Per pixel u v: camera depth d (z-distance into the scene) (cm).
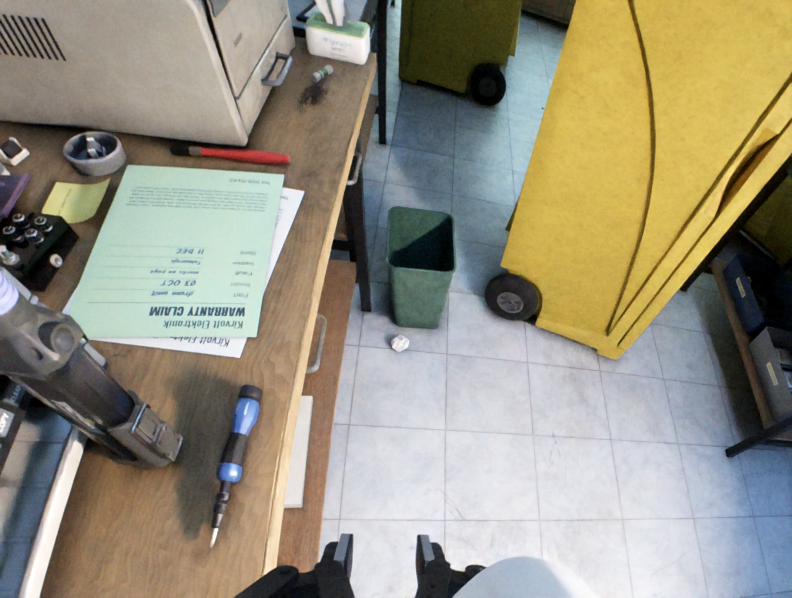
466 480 123.5
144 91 43.4
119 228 42.7
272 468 38.7
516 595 5.2
